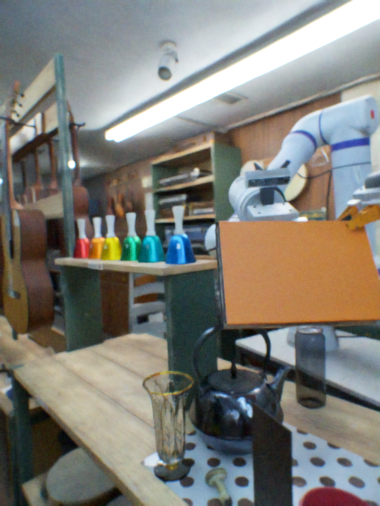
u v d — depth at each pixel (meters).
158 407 0.528
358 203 0.558
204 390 0.607
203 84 2.004
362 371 1.053
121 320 3.697
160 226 3.486
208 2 1.365
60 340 1.372
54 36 1.549
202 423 0.581
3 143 1.278
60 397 0.834
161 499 0.499
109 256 0.971
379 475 0.529
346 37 1.663
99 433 0.673
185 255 0.751
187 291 0.736
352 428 0.654
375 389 0.934
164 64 1.597
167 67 1.593
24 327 1.231
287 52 1.682
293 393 0.805
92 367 1.020
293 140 1.115
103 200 4.950
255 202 0.690
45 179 5.193
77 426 0.702
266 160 2.776
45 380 0.938
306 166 2.498
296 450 0.595
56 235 1.495
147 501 0.496
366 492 0.497
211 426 0.568
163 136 3.203
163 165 3.479
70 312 1.164
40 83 1.331
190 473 0.549
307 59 1.857
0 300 1.554
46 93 1.302
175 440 0.533
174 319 0.712
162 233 3.506
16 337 1.939
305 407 0.739
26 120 2.608
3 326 2.262
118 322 3.749
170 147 3.236
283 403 0.760
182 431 0.541
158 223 3.468
